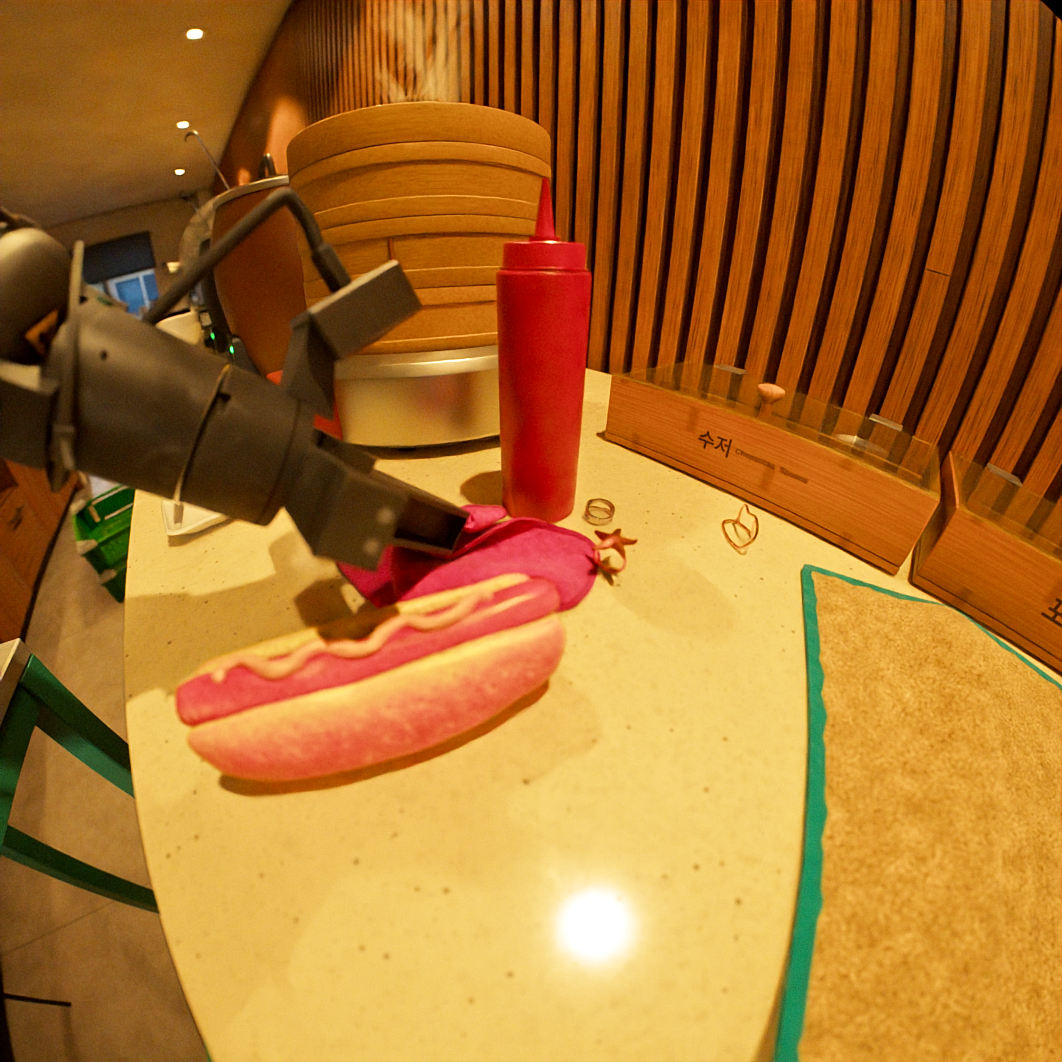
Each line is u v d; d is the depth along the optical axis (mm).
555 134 482
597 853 120
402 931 98
